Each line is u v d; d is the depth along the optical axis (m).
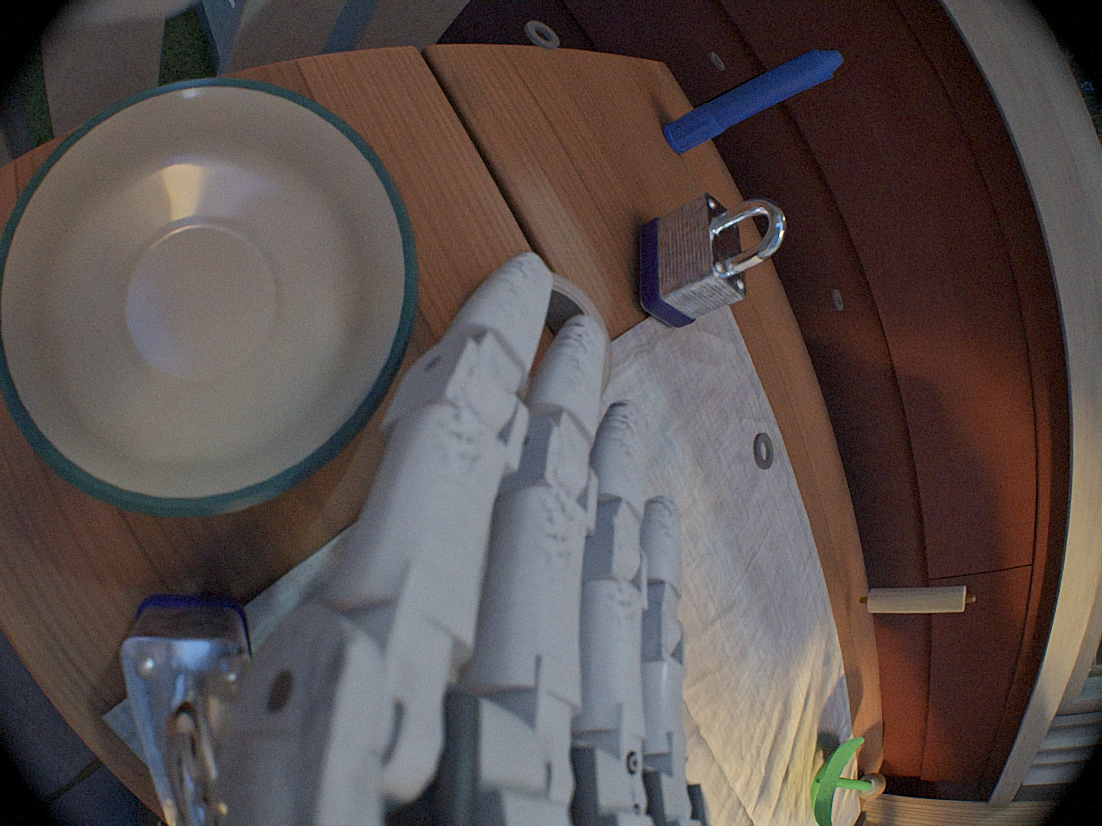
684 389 0.192
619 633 0.069
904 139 0.200
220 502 0.066
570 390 0.085
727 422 0.210
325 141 0.089
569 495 0.070
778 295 0.274
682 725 0.075
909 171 0.208
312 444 0.080
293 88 0.106
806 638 0.244
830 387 0.318
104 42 0.096
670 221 0.176
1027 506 0.234
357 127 0.119
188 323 0.083
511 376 0.071
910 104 0.186
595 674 0.064
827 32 0.191
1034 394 0.203
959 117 0.166
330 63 0.114
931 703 0.354
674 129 0.217
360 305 0.100
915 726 0.390
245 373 0.089
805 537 0.251
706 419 0.199
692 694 0.173
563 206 0.166
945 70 0.154
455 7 0.238
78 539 0.065
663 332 0.188
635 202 0.194
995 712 0.299
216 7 0.568
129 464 0.063
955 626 0.309
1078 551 0.170
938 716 0.353
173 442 0.075
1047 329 0.181
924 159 0.198
